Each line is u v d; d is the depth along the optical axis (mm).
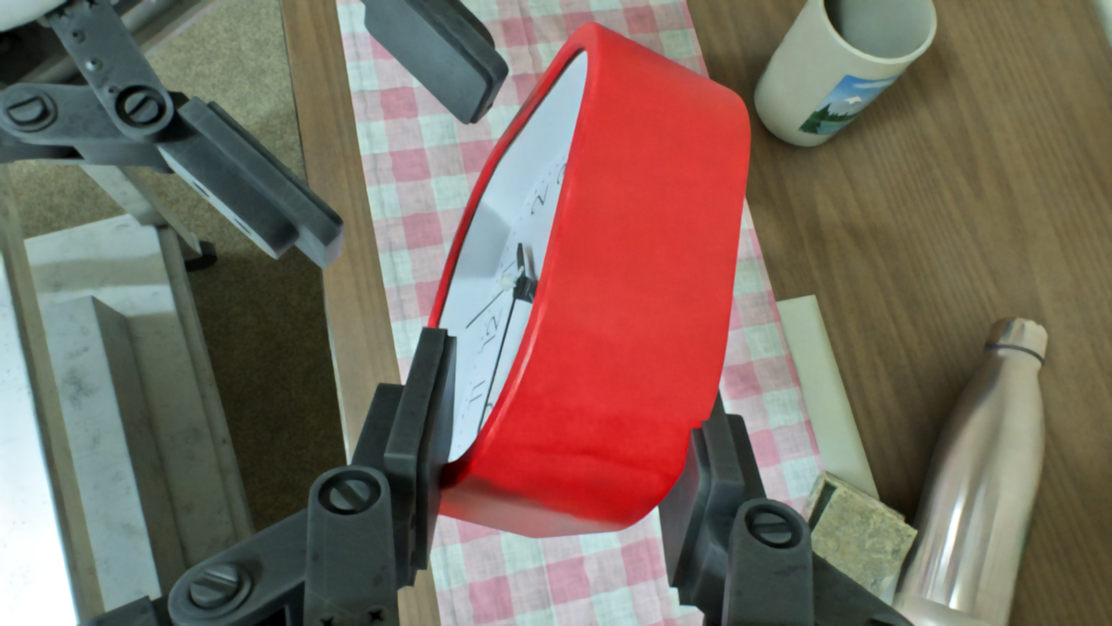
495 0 651
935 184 668
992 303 644
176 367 1026
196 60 1389
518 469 137
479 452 134
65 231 1068
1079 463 614
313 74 608
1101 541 599
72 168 1301
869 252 639
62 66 183
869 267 635
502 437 132
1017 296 649
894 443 595
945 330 630
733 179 155
